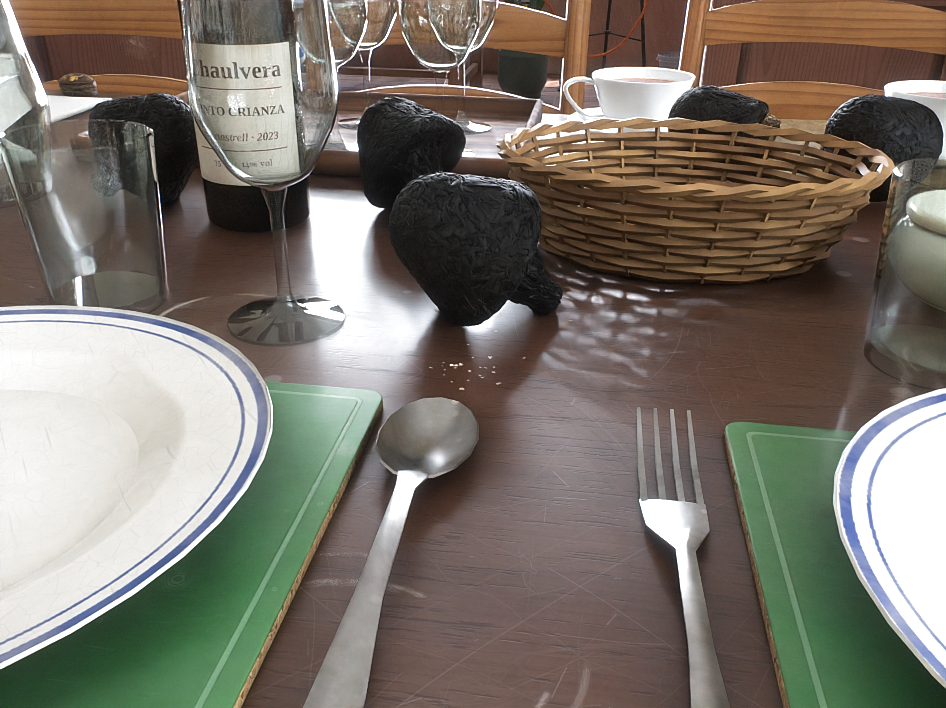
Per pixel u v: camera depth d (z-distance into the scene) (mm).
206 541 292
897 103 646
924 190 711
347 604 274
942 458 313
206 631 255
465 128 891
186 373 362
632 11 5777
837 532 301
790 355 437
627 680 248
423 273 441
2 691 236
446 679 248
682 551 285
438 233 426
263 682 246
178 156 622
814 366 427
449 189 430
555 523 312
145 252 559
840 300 502
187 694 235
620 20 5813
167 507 280
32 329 396
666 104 804
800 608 267
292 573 278
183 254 557
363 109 972
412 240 432
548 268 544
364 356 430
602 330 461
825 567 284
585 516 316
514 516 315
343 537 304
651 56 5886
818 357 436
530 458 350
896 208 666
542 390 401
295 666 251
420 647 258
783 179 605
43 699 233
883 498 288
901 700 237
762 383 410
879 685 241
